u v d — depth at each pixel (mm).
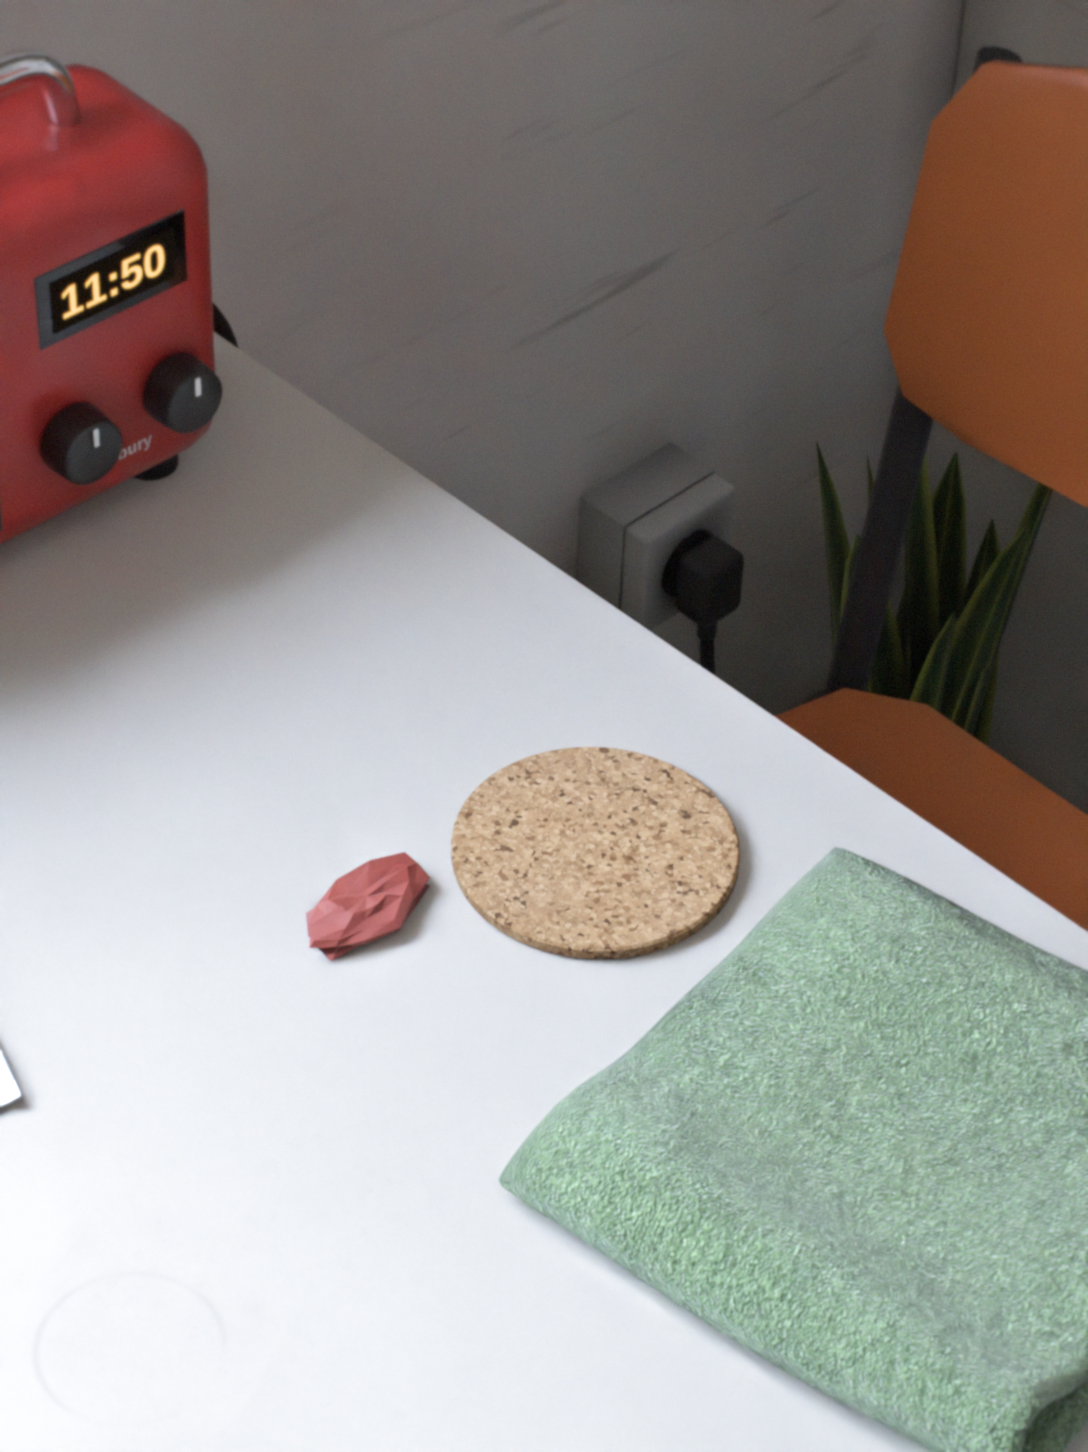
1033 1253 1094
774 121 1810
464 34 1597
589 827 1237
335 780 1259
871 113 1871
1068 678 2073
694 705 1293
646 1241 1090
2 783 1252
